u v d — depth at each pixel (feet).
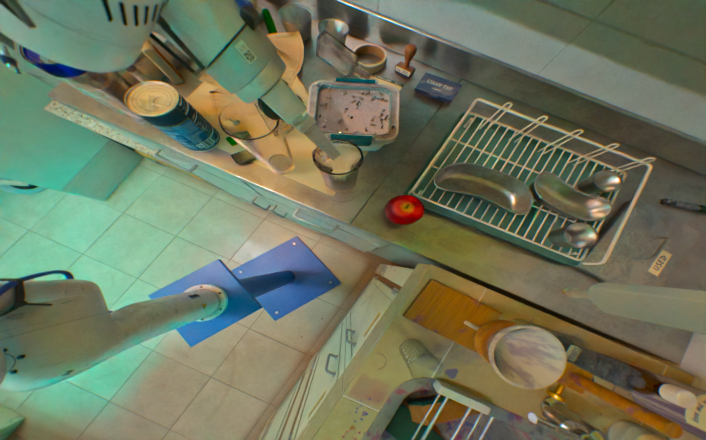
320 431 1.144
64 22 0.365
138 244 4.057
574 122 1.571
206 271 1.776
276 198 1.722
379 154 1.485
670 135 1.400
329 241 4.204
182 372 3.740
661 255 1.395
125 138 2.669
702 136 1.368
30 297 0.768
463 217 1.428
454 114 1.558
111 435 3.551
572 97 1.423
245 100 0.718
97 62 0.459
